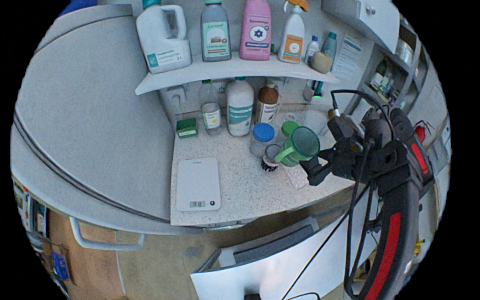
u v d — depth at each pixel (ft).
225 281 0.993
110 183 0.677
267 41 1.011
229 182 1.705
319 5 0.728
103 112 0.641
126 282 2.117
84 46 0.258
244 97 1.529
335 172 0.698
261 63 1.154
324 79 1.117
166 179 1.739
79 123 0.416
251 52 1.110
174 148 2.025
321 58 0.988
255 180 1.712
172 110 2.181
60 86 0.198
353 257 0.892
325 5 0.650
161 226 1.271
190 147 2.029
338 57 1.461
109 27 0.395
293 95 2.254
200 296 0.851
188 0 0.767
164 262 3.006
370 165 0.399
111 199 0.659
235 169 1.809
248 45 1.047
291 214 3.958
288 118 2.323
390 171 0.258
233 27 1.195
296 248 1.175
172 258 3.130
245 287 0.939
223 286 0.952
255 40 0.994
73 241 2.192
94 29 0.254
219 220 1.432
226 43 1.023
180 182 1.643
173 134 2.296
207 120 1.857
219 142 2.071
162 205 1.448
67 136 0.322
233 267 1.102
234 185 1.681
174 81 1.007
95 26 0.243
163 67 1.067
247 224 3.867
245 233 3.700
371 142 0.432
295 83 2.025
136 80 1.066
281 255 1.148
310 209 3.984
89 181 0.477
